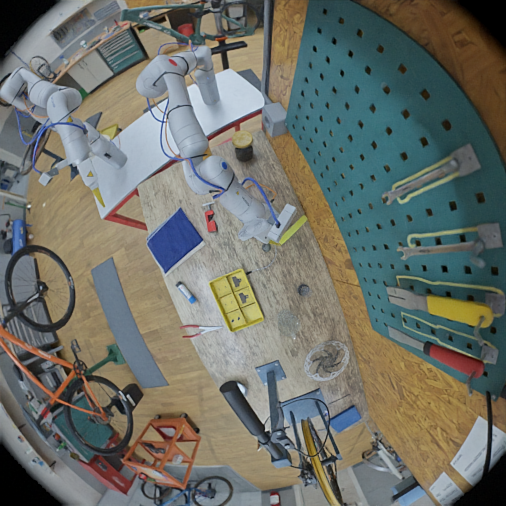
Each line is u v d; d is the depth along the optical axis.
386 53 0.090
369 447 1.437
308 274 0.661
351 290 0.520
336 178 0.342
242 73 1.654
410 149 0.148
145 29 1.081
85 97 1.683
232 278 0.652
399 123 0.142
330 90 0.213
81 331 1.520
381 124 0.169
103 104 1.660
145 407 1.483
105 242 1.567
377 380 0.478
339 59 0.152
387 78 0.115
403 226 0.215
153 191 0.674
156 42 1.384
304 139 0.386
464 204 0.106
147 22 0.466
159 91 0.302
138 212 1.580
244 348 0.648
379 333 0.379
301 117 0.343
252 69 1.663
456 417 0.108
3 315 0.666
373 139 0.197
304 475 0.257
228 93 0.752
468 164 0.083
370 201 0.270
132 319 1.530
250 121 1.620
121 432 1.443
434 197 0.144
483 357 0.081
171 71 0.257
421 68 0.070
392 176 0.198
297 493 1.184
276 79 0.360
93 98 1.676
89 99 1.678
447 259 0.149
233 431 1.477
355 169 0.271
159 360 1.517
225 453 1.453
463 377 0.114
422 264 0.197
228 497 0.954
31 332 1.044
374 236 0.297
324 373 0.643
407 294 0.210
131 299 1.544
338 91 0.200
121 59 1.403
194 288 0.658
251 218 0.462
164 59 0.236
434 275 0.177
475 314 0.093
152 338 1.528
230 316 0.652
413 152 0.146
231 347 0.648
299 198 0.662
